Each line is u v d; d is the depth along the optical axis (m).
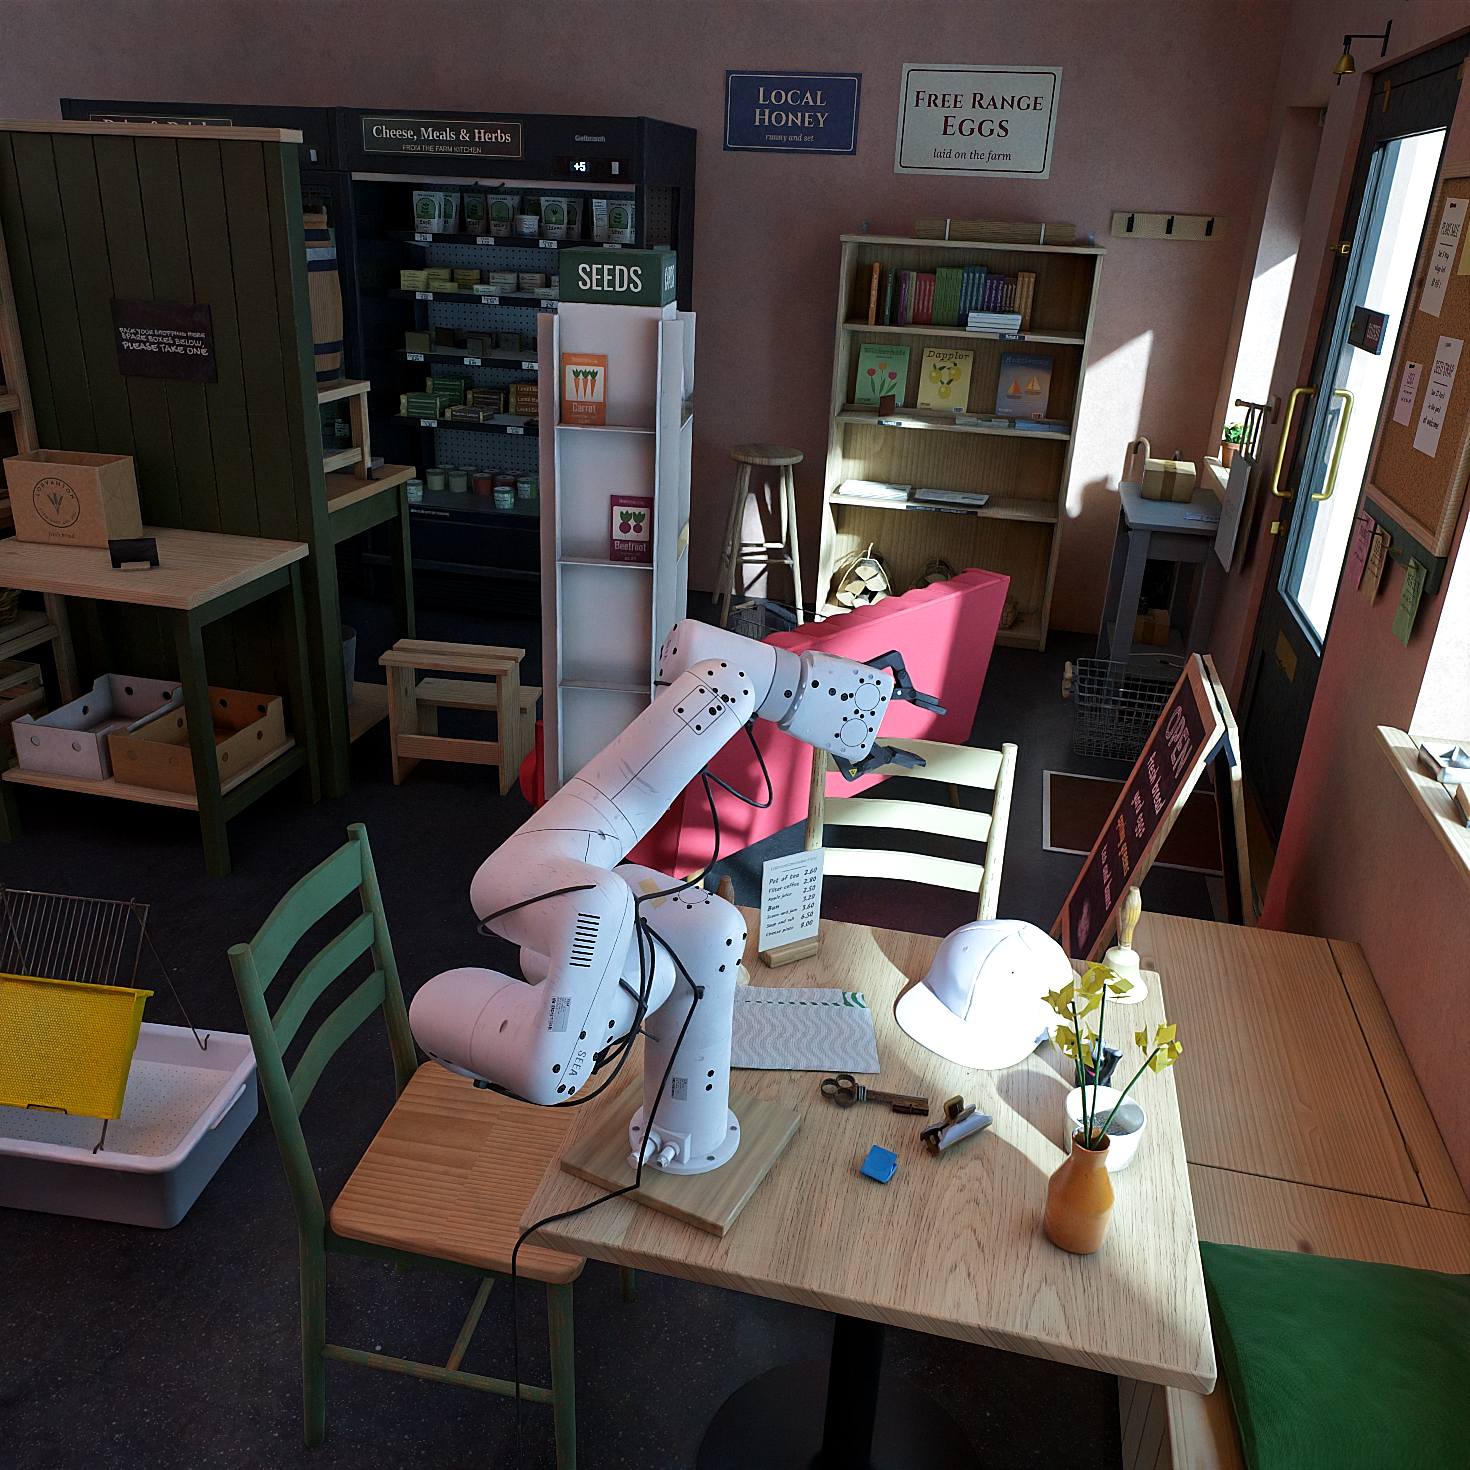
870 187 5.184
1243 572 4.123
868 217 5.228
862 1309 1.245
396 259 5.475
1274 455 3.873
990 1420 1.958
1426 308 2.503
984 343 5.294
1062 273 5.125
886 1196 1.373
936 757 2.277
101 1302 2.092
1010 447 5.426
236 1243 2.220
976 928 1.691
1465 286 2.293
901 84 5.012
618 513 2.295
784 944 1.788
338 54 5.480
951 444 5.478
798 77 5.089
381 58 5.445
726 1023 1.335
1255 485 3.880
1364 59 3.375
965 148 5.044
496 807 3.823
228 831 3.613
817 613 5.560
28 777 3.410
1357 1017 2.225
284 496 3.482
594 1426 1.920
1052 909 3.402
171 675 3.797
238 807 3.414
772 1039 1.614
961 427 5.126
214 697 3.706
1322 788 2.858
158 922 3.159
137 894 3.277
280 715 3.657
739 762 2.998
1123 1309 1.244
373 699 4.211
